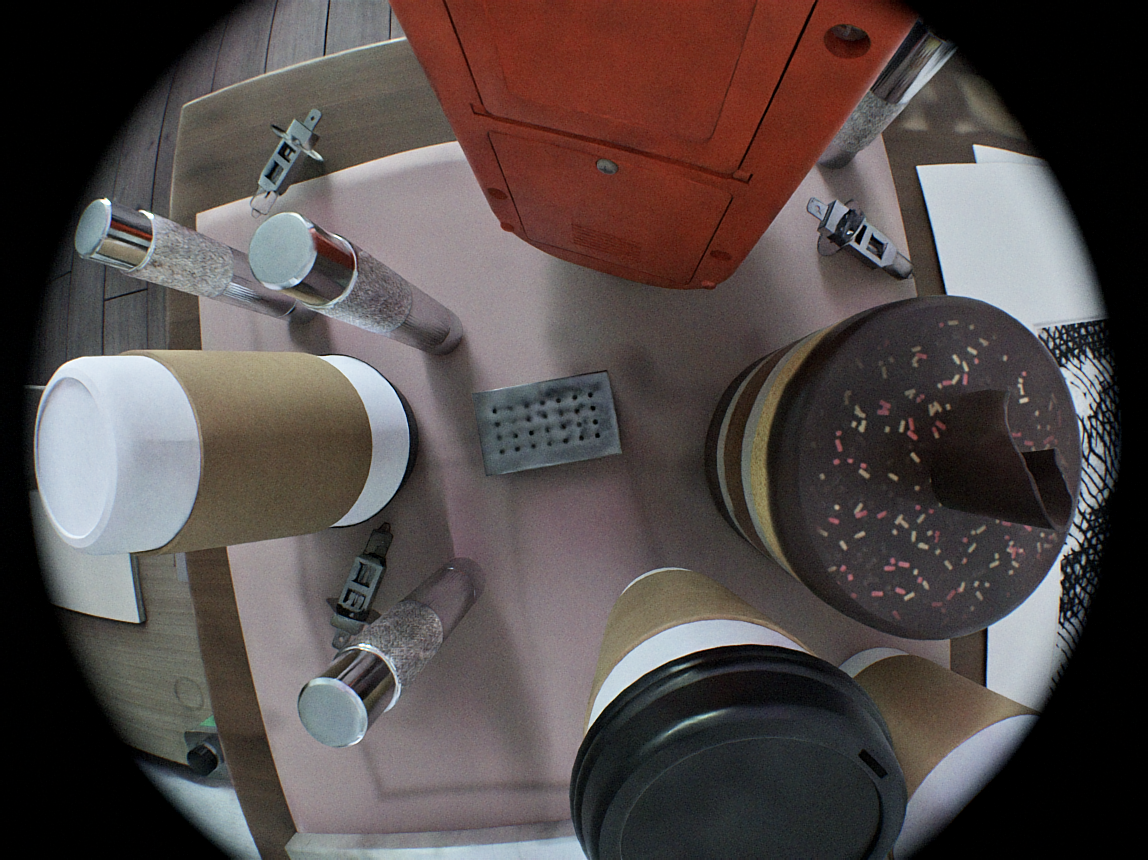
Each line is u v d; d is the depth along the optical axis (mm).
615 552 182
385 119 189
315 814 195
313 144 180
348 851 179
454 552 188
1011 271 166
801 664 83
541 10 65
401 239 186
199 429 96
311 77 192
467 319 185
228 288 144
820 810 74
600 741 84
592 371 183
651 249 139
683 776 76
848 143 154
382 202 187
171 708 642
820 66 59
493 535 186
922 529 101
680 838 76
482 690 188
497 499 186
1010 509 78
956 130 170
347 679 96
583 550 184
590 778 83
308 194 191
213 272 136
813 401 102
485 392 174
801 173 85
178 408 94
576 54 73
